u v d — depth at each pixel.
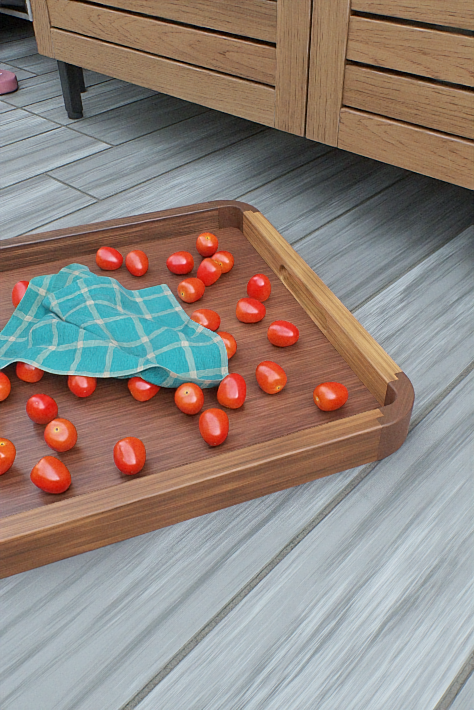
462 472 0.587
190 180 1.061
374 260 0.863
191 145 1.171
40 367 0.646
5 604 0.497
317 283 0.744
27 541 0.498
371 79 0.766
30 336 0.704
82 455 0.595
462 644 0.467
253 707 0.437
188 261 0.810
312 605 0.491
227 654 0.464
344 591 0.500
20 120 1.281
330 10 0.756
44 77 1.487
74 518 0.502
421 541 0.532
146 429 0.619
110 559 0.525
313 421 0.623
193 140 1.189
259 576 0.513
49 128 1.246
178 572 0.515
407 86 0.739
